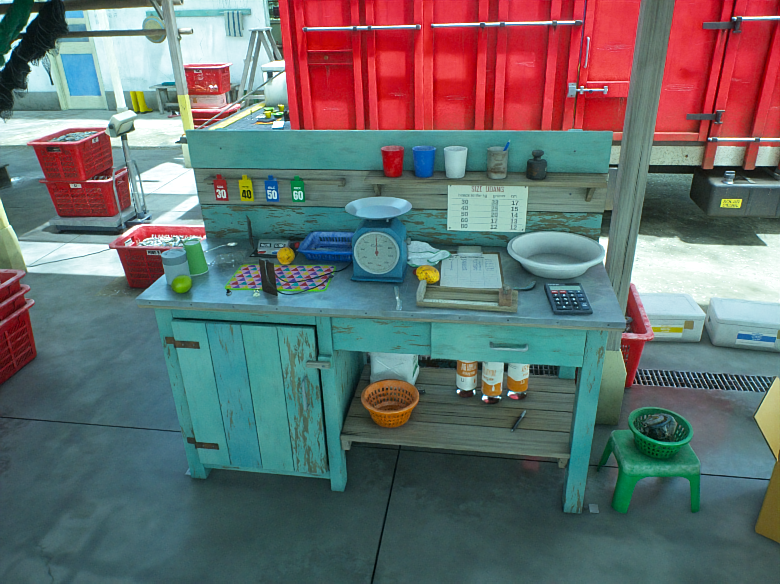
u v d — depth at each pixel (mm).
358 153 2354
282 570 2075
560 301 1959
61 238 5031
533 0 4084
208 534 2222
